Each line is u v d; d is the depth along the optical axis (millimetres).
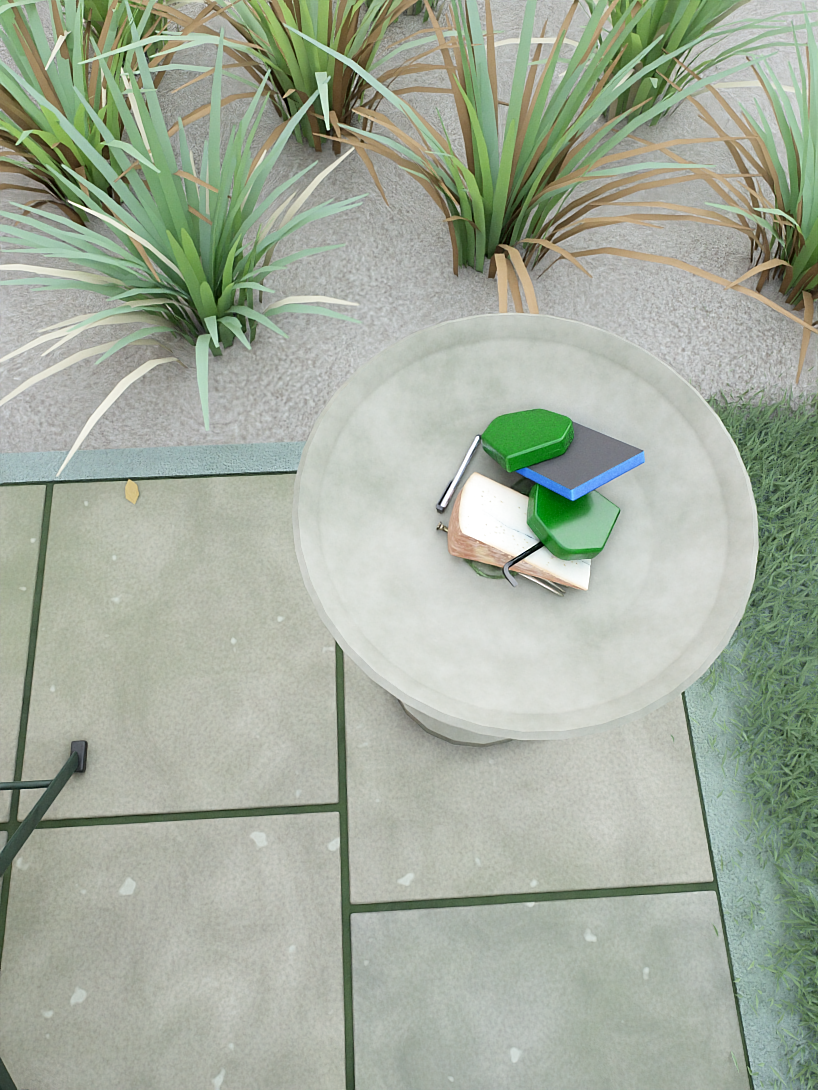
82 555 1528
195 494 1577
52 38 1933
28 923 1305
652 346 1667
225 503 1572
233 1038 1254
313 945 1303
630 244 1753
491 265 1658
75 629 1477
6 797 1373
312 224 1756
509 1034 1264
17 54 1616
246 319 1664
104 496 1572
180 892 1326
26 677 1451
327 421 927
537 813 1382
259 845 1354
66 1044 1247
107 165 1448
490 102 1541
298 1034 1258
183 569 1522
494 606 912
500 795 1391
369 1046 1254
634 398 975
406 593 911
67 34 1608
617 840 1369
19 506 1562
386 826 1369
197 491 1580
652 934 1319
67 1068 1236
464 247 1673
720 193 1646
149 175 1450
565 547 883
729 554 892
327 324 1666
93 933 1302
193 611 1494
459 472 961
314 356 1635
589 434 948
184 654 1465
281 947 1301
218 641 1475
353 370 1632
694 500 933
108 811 1368
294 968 1290
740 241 1763
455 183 1546
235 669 1458
